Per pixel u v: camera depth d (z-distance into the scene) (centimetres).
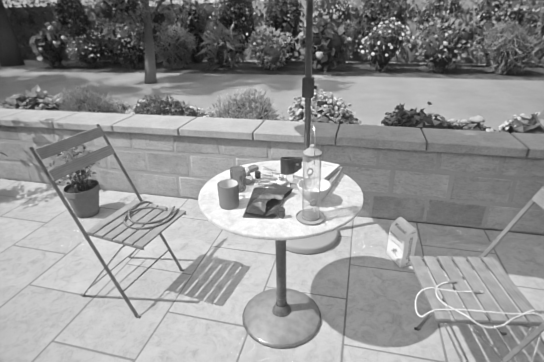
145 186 312.4
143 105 340.6
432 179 248.6
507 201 242.1
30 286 208.2
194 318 184.2
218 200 147.9
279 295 175.6
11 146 332.6
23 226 269.7
